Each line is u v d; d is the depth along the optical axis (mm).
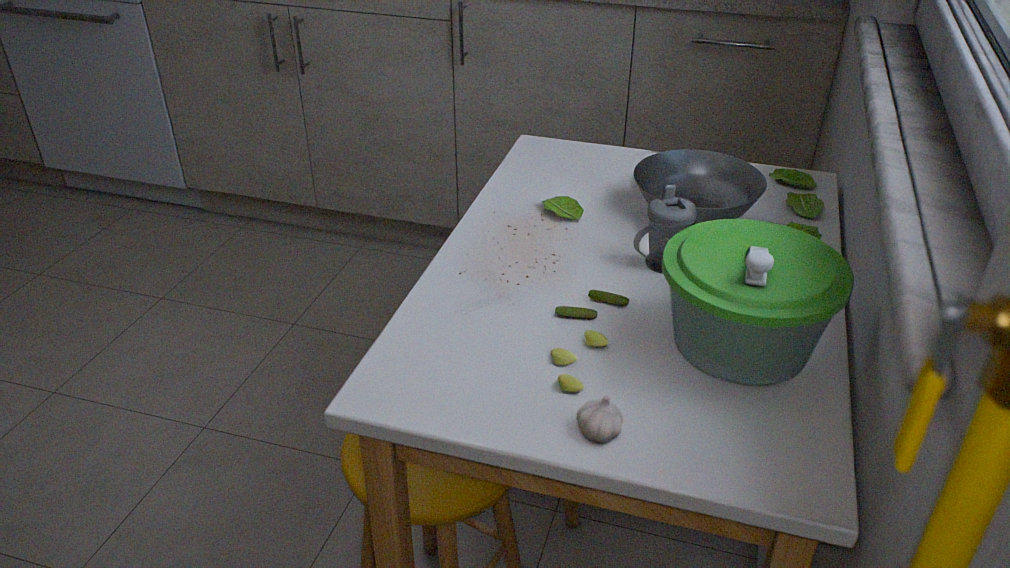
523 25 2204
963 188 919
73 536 1785
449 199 2573
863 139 1378
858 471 970
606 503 1009
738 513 898
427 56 2334
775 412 1013
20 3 2654
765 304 971
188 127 2726
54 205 3014
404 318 1173
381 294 2543
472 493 1287
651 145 2279
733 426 992
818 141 2139
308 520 1819
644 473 930
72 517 1828
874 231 1132
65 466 1953
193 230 2866
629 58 2167
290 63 2479
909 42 1342
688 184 1474
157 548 1758
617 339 1133
